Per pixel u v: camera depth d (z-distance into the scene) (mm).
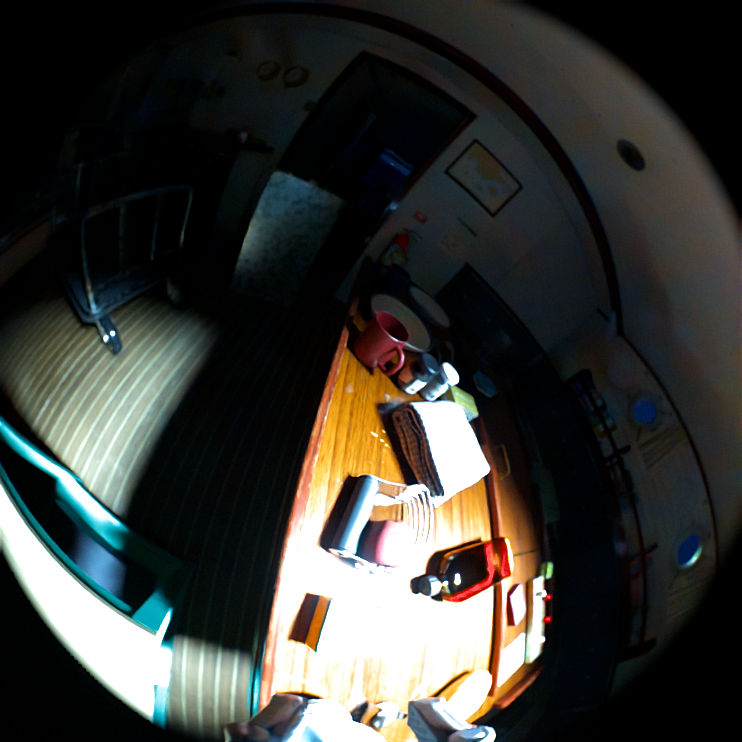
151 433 652
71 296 364
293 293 1466
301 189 925
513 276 1629
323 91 746
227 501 720
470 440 411
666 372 720
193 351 959
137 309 823
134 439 588
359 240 3501
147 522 468
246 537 679
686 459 431
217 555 569
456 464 360
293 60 490
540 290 1655
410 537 233
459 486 337
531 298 1730
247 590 544
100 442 468
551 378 1880
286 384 1208
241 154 847
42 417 258
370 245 1635
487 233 1428
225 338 1119
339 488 291
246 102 727
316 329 1602
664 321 599
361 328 541
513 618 252
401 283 712
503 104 564
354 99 1130
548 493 1143
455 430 407
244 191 1208
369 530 246
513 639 225
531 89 299
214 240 1297
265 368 1182
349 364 445
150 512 497
